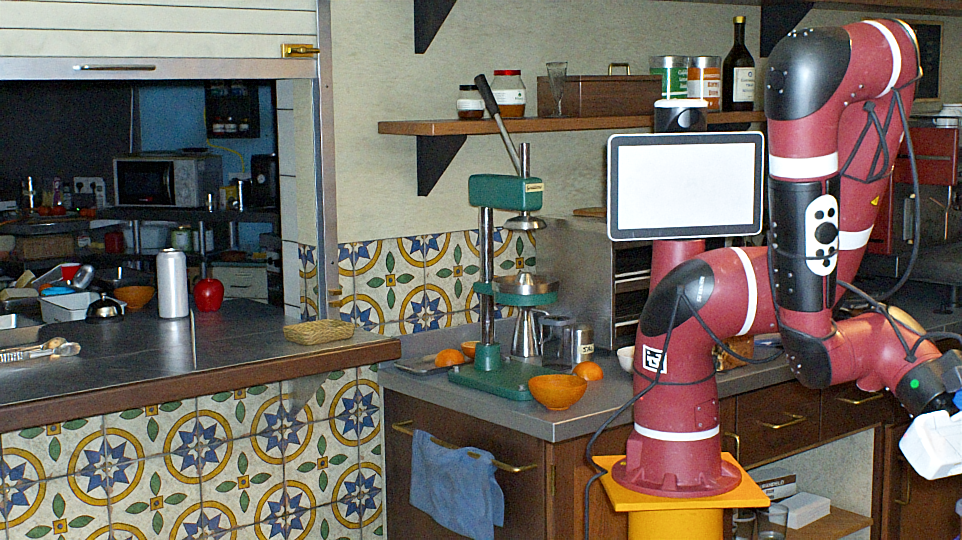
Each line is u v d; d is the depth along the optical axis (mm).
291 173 2668
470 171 2875
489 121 2620
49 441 2287
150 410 2413
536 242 2981
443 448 2475
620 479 1887
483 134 2888
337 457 2718
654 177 1816
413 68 2735
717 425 1883
